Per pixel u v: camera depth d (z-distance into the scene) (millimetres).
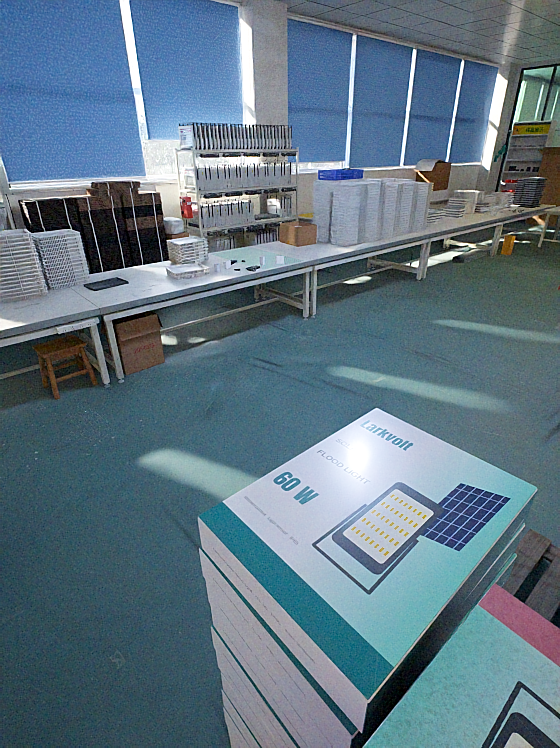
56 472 2652
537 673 510
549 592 1769
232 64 6139
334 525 713
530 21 7078
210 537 718
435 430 3010
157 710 1518
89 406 3337
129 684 1593
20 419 3183
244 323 4906
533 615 573
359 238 5338
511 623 564
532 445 2848
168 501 2424
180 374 3801
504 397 3399
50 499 2446
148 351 3857
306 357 4088
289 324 4865
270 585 616
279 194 7139
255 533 700
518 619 568
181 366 3942
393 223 5669
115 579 1985
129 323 3628
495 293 5828
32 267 3415
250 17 5890
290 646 608
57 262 3640
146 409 3290
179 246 4357
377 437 930
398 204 5594
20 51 4571
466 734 457
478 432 2984
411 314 5121
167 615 1829
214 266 4181
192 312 5257
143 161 5807
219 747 1422
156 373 3822
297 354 4150
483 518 724
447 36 7971
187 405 3336
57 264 3660
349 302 5544
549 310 5201
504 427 3034
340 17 6760
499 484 797
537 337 4466
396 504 754
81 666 1650
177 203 6396
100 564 2058
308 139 7509
